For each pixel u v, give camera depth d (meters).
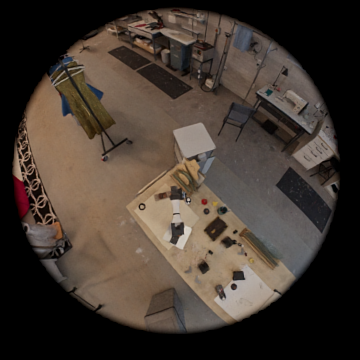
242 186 2.512
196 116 3.139
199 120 3.094
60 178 2.534
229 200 2.413
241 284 1.195
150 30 3.355
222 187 2.503
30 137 2.932
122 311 1.737
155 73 3.760
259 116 3.183
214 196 1.529
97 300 1.777
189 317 1.728
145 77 3.686
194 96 3.396
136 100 3.329
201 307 1.787
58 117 3.150
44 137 2.919
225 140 2.895
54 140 2.881
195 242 1.349
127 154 2.745
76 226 2.207
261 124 3.011
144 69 3.844
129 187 2.487
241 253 1.303
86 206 2.342
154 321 1.197
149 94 3.413
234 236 1.370
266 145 2.865
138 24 3.621
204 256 1.300
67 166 2.634
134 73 3.776
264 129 2.928
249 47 2.281
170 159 2.711
